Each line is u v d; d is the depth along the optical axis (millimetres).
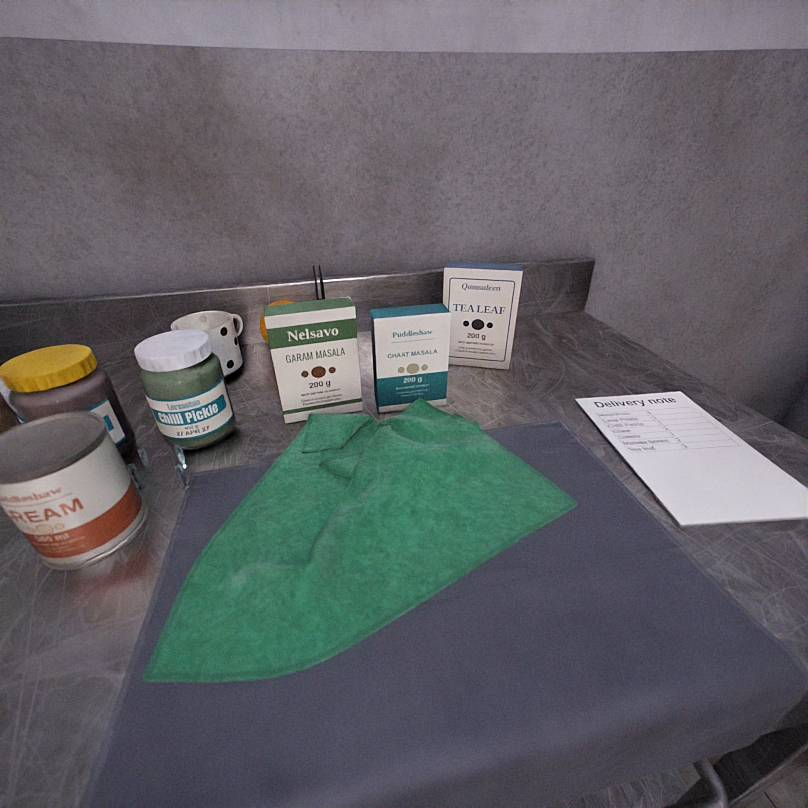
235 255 659
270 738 240
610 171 714
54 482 299
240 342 707
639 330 911
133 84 530
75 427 339
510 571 329
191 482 422
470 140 643
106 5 492
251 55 538
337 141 606
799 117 735
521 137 656
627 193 741
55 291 633
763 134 737
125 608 309
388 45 562
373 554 342
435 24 561
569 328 744
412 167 646
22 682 270
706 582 318
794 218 842
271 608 296
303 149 603
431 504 387
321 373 485
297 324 446
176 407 431
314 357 472
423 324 469
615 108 663
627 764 272
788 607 303
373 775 224
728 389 1074
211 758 233
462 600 308
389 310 476
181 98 546
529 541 353
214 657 275
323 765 228
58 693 264
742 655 272
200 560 340
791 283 930
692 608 301
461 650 278
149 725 247
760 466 423
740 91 691
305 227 659
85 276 631
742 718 269
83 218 592
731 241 839
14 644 291
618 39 616
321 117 587
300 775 224
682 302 895
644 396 539
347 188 642
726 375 1045
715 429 476
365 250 698
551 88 629
